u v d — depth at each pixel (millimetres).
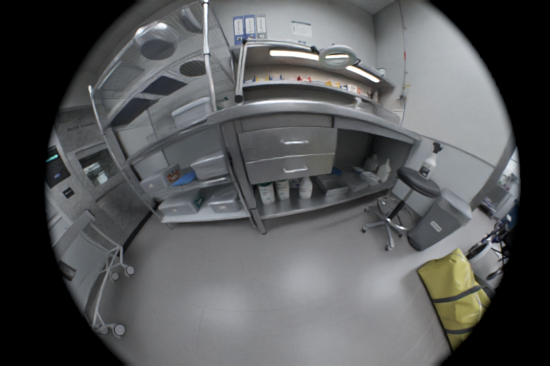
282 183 712
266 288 458
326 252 632
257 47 308
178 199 718
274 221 928
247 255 654
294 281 490
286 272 546
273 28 293
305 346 156
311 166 463
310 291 424
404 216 694
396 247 486
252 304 367
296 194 856
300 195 792
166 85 223
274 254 663
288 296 412
